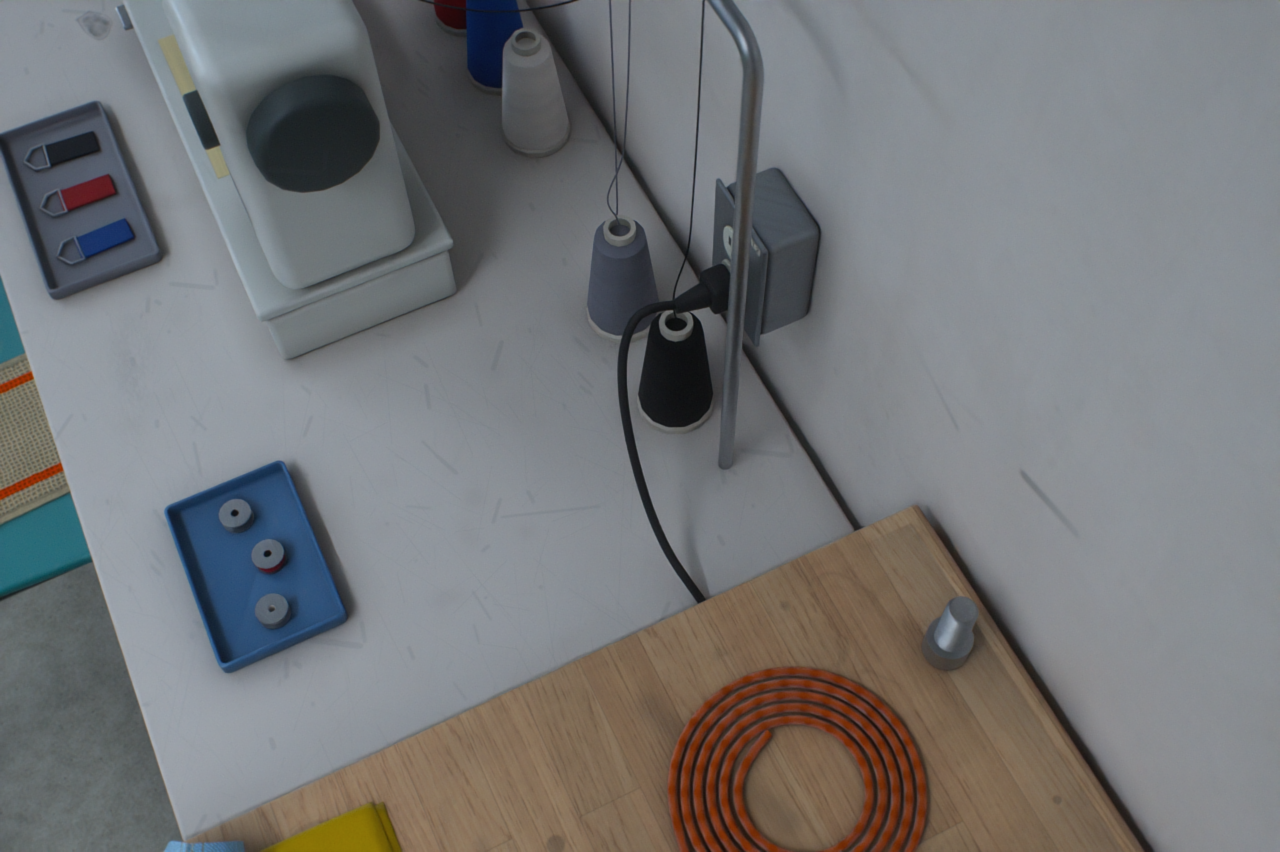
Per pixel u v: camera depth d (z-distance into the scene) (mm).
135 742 1838
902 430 990
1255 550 655
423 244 1185
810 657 934
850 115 868
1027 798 886
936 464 958
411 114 1354
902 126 811
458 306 1245
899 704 917
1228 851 794
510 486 1157
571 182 1311
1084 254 689
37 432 1541
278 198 1056
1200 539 694
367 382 1207
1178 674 767
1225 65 546
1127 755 864
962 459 916
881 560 967
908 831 874
